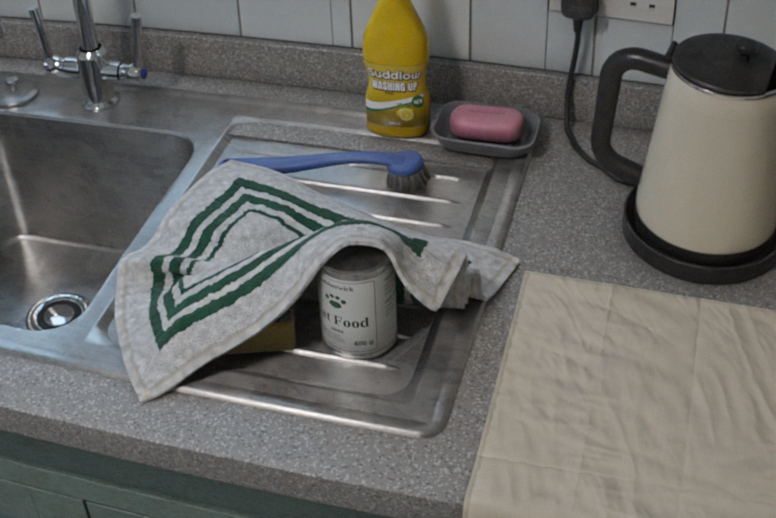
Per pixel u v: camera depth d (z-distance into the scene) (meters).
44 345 1.133
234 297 1.094
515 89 1.414
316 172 1.358
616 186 1.311
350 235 1.057
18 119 1.483
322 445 1.026
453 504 0.971
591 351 1.104
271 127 1.429
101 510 1.214
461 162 1.357
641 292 1.167
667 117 1.127
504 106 1.399
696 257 1.169
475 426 1.038
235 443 1.031
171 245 1.237
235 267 1.118
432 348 1.114
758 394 1.050
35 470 1.203
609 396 1.058
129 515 1.204
